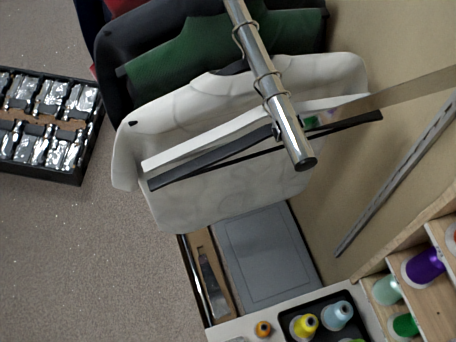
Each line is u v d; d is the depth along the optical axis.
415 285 1.007
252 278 2.023
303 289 2.007
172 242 2.349
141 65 0.923
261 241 2.085
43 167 2.351
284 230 2.103
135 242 2.351
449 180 0.940
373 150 1.221
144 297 2.247
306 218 2.020
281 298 1.994
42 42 2.838
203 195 1.291
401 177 1.090
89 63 2.773
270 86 0.712
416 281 0.995
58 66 2.768
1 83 2.567
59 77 2.551
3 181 2.490
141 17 0.961
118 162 0.980
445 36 0.823
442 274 1.022
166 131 0.921
